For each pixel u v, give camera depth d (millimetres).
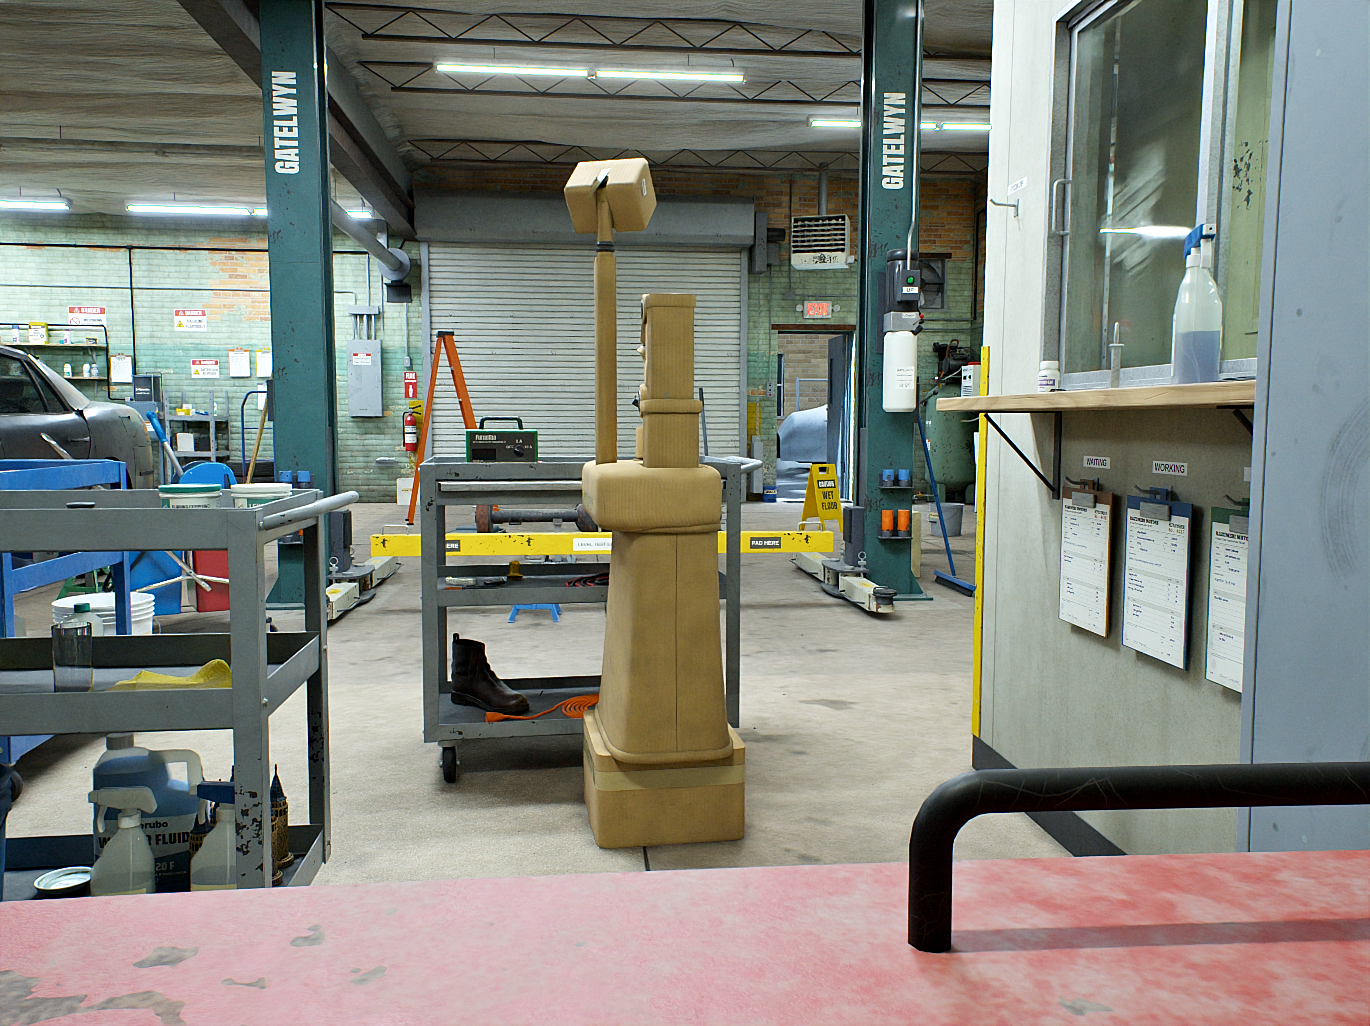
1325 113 1003
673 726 2477
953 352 12836
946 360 12607
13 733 1657
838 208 13035
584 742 2814
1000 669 2918
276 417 5692
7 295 12224
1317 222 1012
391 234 12564
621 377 12890
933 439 12771
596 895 266
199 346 12461
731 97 9617
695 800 2548
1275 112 1072
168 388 12467
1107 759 2341
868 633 5059
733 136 10636
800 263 12053
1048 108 2616
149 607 3797
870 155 6171
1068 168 2593
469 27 8057
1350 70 972
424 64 8941
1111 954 239
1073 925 252
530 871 2397
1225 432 1913
